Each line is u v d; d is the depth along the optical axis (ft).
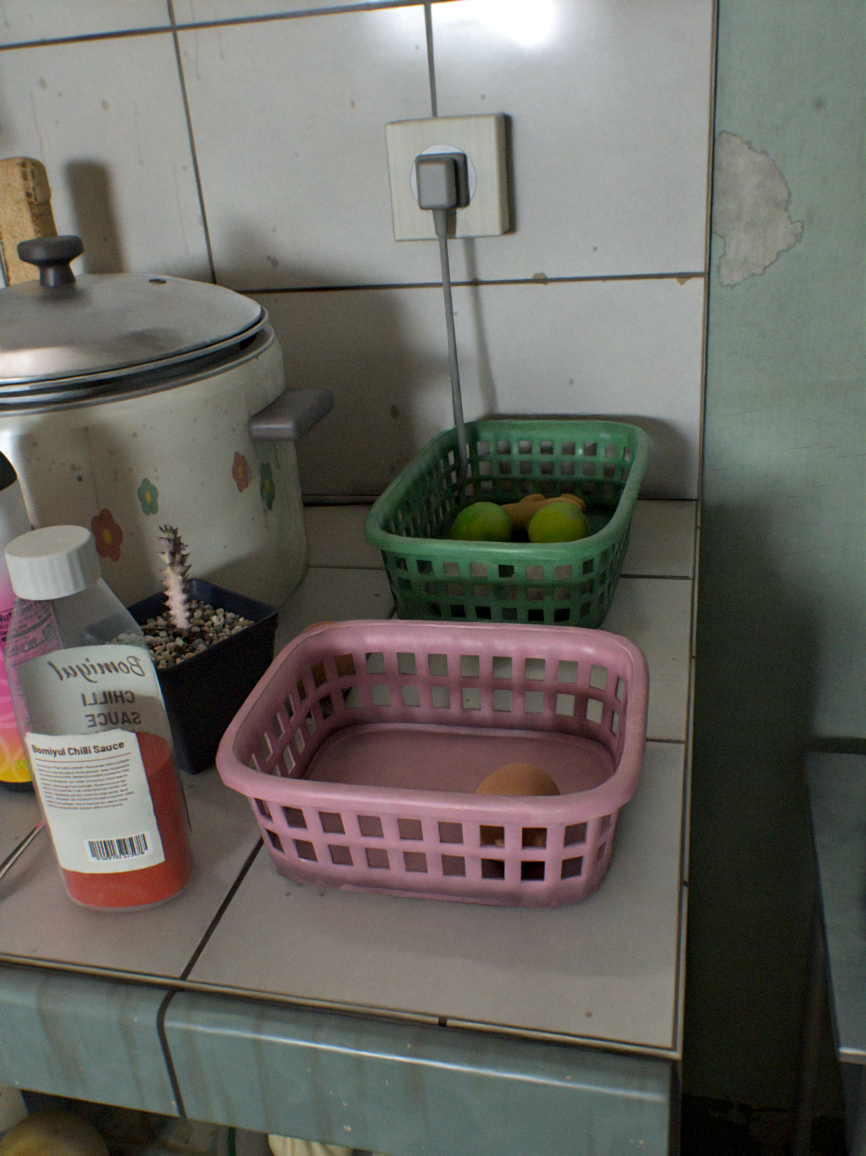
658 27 2.397
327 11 2.547
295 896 1.574
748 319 2.645
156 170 2.824
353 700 2.059
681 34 2.391
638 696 1.589
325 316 2.885
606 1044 1.293
